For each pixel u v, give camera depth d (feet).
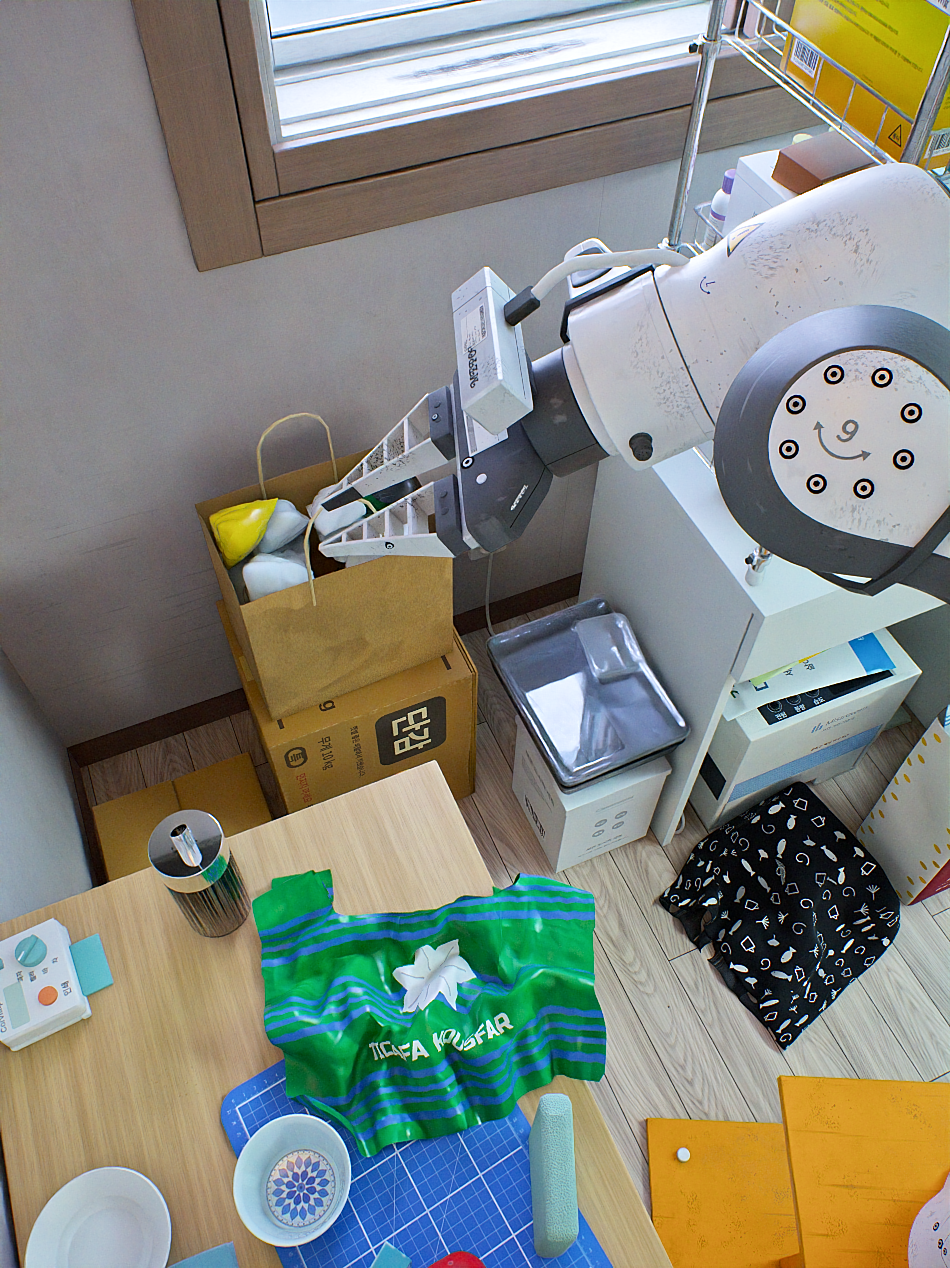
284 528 4.329
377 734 5.045
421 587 4.543
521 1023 2.784
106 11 3.184
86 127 3.418
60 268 3.750
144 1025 2.938
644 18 4.415
